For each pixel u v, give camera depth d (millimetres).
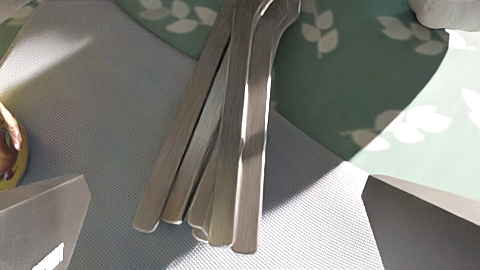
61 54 268
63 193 110
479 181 240
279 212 226
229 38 273
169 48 273
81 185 123
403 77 271
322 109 258
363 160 243
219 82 245
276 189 232
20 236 87
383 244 115
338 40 283
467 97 266
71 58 267
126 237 217
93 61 267
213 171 220
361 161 243
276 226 223
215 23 278
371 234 222
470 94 267
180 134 237
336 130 252
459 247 78
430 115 259
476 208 84
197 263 213
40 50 269
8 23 279
